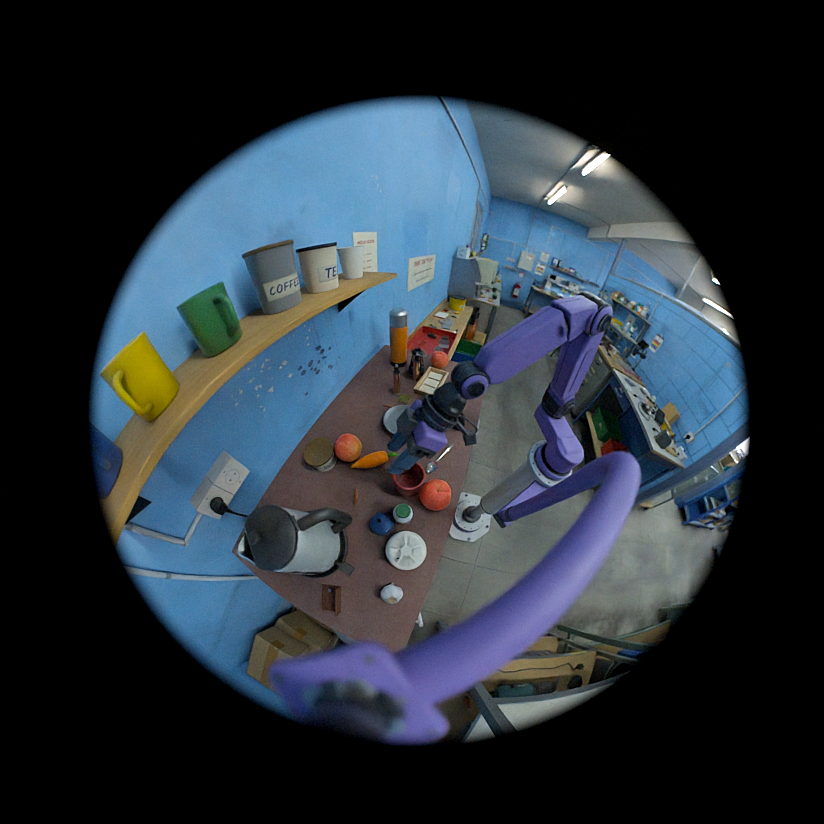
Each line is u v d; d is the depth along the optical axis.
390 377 0.803
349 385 0.760
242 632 0.287
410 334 1.252
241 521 0.374
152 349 0.084
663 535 0.949
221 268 0.171
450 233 1.200
